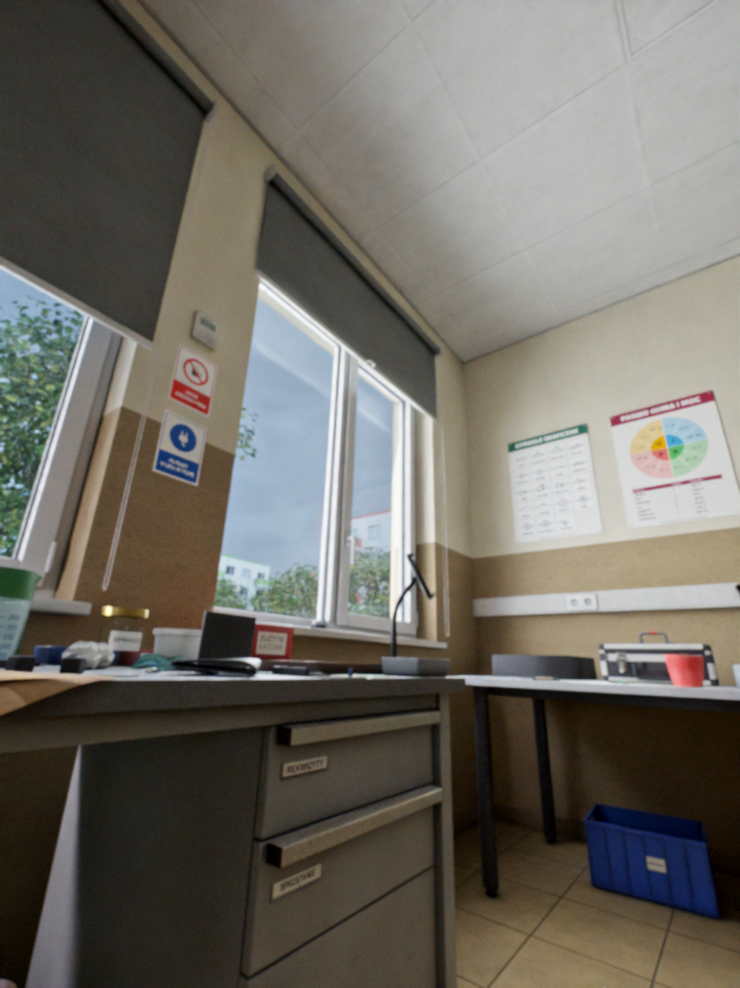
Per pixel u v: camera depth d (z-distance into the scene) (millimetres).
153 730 474
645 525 2440
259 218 1942
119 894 691
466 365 3513
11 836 947
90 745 869
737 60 1740
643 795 2126
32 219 1192
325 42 1727
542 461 2902
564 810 2298
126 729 453
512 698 2605
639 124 1953
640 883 1669
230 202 1819
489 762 1781
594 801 2233
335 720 692
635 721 2225
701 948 1374
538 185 2213
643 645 1835
